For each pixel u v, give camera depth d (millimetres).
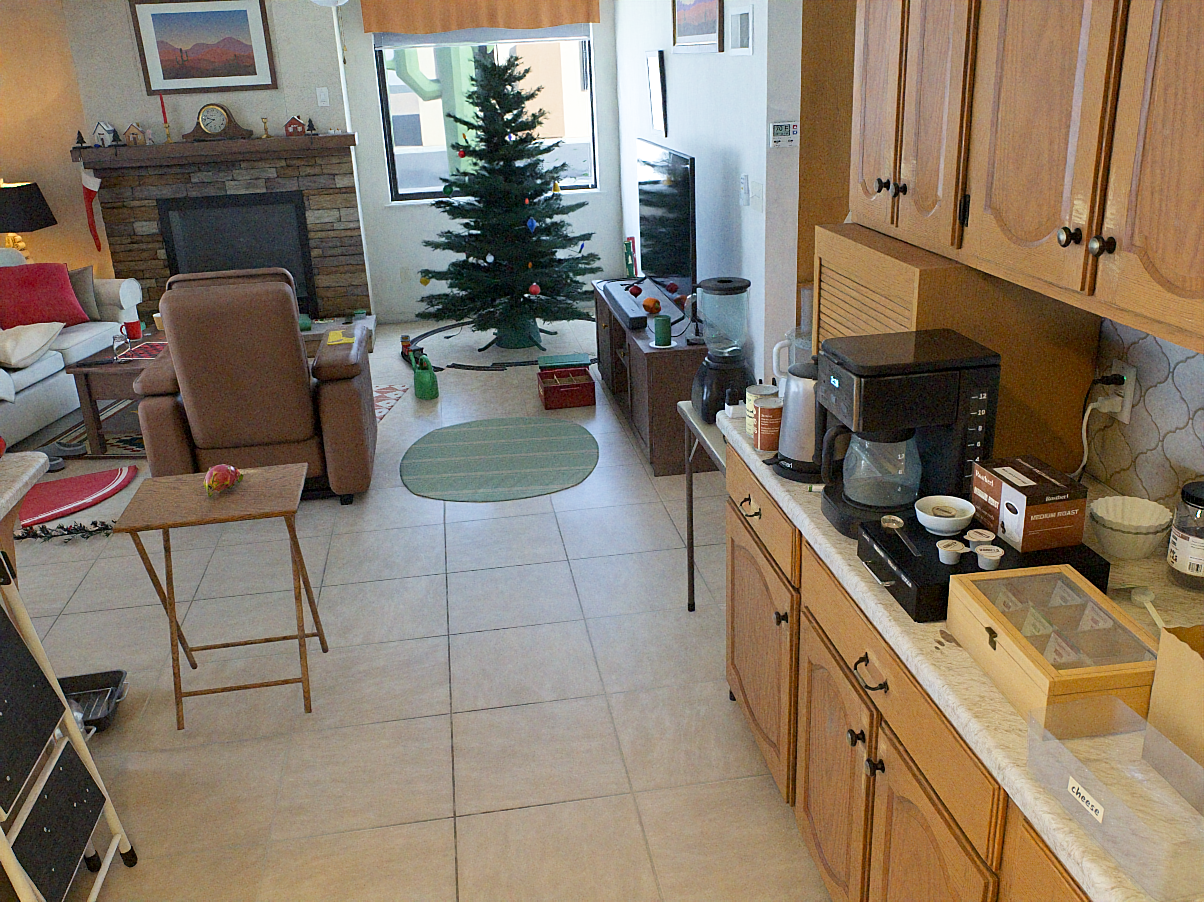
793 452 2242
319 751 2953
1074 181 1622
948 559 1706
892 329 2192
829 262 2510
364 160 7348
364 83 7177
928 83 2073
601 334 5930
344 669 3348
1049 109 1674
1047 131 1685
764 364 4510
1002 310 2072
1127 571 1812
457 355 6839
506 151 6342
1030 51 1711
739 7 4341
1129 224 1507
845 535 1971
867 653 1837
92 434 5293
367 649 3456
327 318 7200
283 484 3057
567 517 4368
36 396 5494
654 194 5248
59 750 2347
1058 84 1644
